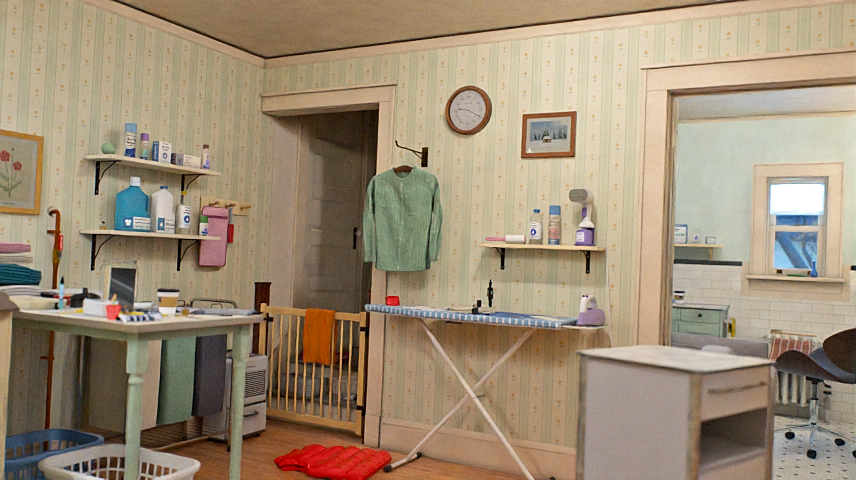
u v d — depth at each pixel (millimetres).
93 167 3794
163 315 2800
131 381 2537
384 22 4066
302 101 4731
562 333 3858
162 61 4170
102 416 3642
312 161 5450
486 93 4113
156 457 3136
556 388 3862
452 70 4236
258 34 4388
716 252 6205
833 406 5733
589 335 3789
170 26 4185
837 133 5808
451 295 4180
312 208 5482
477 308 3706
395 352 4342
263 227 4959
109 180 3881
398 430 4288
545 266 3918
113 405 3605
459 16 3913
